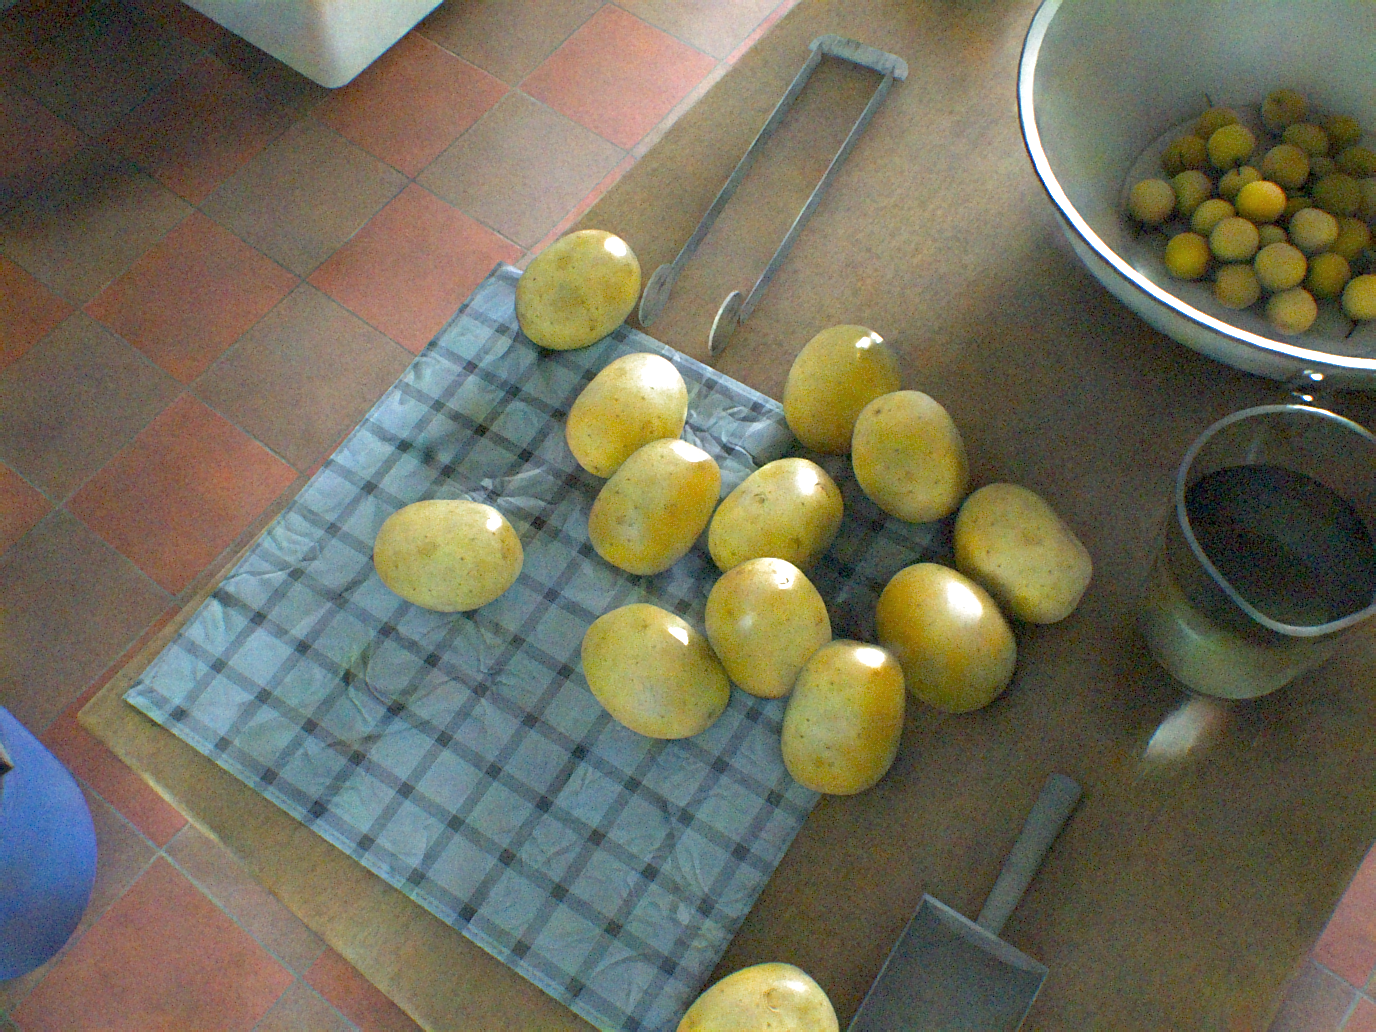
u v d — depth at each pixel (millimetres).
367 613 814
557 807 754
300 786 766
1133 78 935
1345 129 911
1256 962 700
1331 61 942
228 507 1782
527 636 802
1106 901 718
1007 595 756
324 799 762
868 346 816
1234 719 760
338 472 859
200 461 1817
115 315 1936
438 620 809
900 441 763
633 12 2165
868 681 700
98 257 1987
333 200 2015
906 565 811
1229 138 897
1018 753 757
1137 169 937
